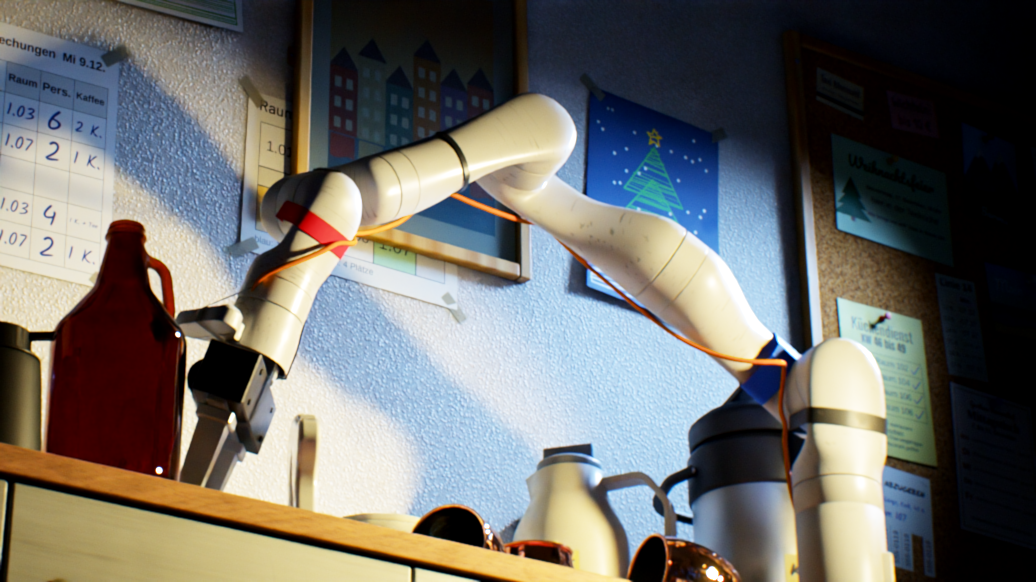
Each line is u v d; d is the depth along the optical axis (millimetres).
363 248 2961
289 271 2402
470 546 2286
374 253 2967
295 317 2396
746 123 3384
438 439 2909
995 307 3477
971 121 3610
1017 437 3396
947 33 3679
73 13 2880
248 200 2902
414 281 2981
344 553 2222
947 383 3370
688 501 2874
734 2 3467
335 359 2878
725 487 2813
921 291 3415
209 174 2890
